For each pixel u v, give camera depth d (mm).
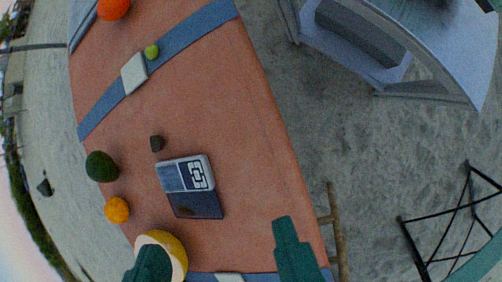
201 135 308
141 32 284
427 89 284
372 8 172
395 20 163
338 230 602
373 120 707
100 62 330
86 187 1434
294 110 777
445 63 156
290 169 283
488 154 534
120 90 330
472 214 624
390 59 429
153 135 336
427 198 716
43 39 1251
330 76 704
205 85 282
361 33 424
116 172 364
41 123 1663
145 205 402
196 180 316
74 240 2452
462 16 115
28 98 1908
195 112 299
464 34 126
